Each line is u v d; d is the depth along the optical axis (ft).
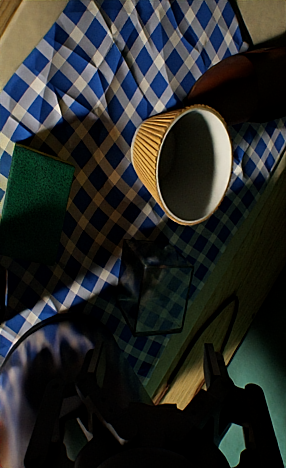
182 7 1.298
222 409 0.663
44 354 1.171
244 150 1.618
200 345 1.890
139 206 1.439
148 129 1.167
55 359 1.131
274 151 1.707
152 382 1.752
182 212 1.182
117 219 1.409
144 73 1.300
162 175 1.437
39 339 1.265
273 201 1.854
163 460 0.411
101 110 1.263
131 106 1.311
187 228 1.583
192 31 1.342
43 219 1.165
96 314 1.483
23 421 0.944
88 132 1.262
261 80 1.439
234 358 2.085
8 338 1.329
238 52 1.461
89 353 0.798
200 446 0.537
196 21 1.338
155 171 1.024
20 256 1.162
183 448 0.518
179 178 1.375
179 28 1.315
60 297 1.384
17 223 1.131
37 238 1.172
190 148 1.340
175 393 1.902
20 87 1.123
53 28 1.121
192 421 0.557
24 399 1.020
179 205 1.233
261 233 1.877
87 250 1.384
